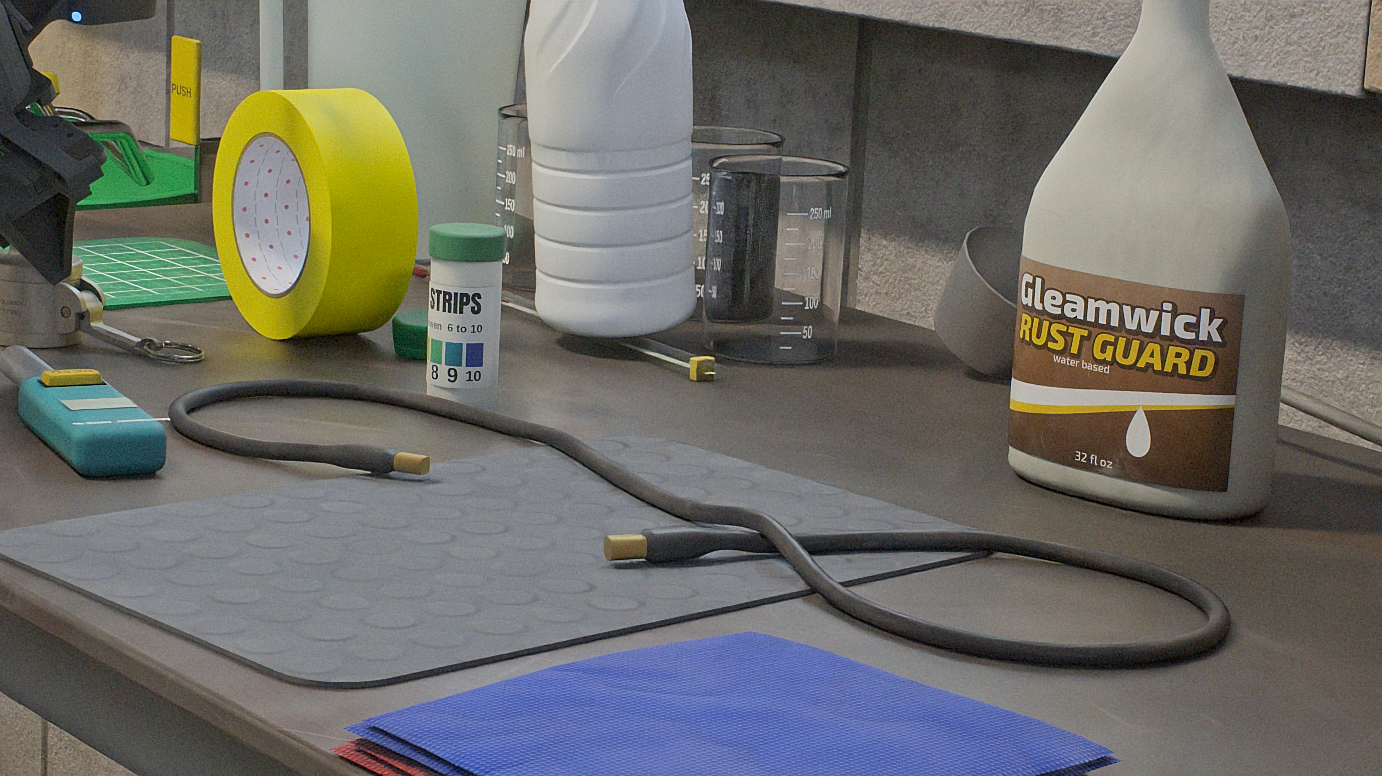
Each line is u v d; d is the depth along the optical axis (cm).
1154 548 125.1
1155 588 119.3
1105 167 130.0
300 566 115.4
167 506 122.8
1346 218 153.5
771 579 117.0
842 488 132.2
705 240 165.2
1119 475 130.6
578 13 151.4
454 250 140.4
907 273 179.2
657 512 125.8
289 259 159.4
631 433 140.1
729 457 135.7
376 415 141.0
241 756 108.1
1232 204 127.1
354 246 151.4
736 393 149.5
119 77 251.5
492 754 91.9
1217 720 103.7
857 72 181.3
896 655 109.0
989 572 120.3
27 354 140.9
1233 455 128.7
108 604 110.0
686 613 112.0
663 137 153.4
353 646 106.1
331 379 147.9
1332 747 101.6
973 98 173.6
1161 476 129.4
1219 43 146.9
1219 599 115.4
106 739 116.0
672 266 155.6
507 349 156.8
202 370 148.4
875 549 121.8
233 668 103.7
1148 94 128.6
